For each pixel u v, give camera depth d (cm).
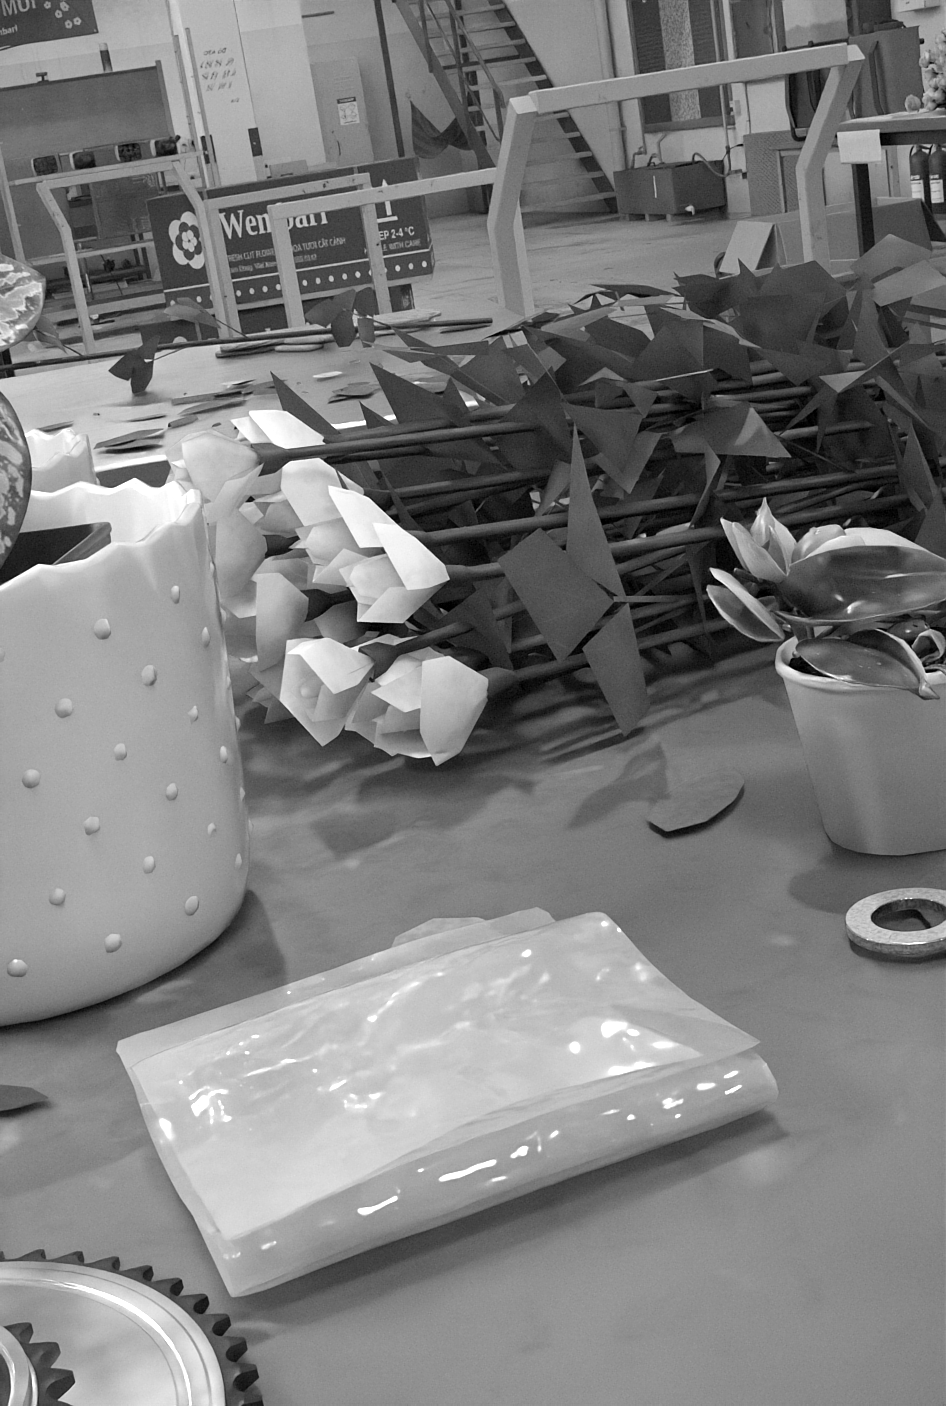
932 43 1114.0
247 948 48.0
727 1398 28.8
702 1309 31.0
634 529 68.4
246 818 49.7
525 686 66.2
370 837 54.2
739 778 53.5
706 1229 33.2
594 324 74.2
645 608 62.7
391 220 677.7
